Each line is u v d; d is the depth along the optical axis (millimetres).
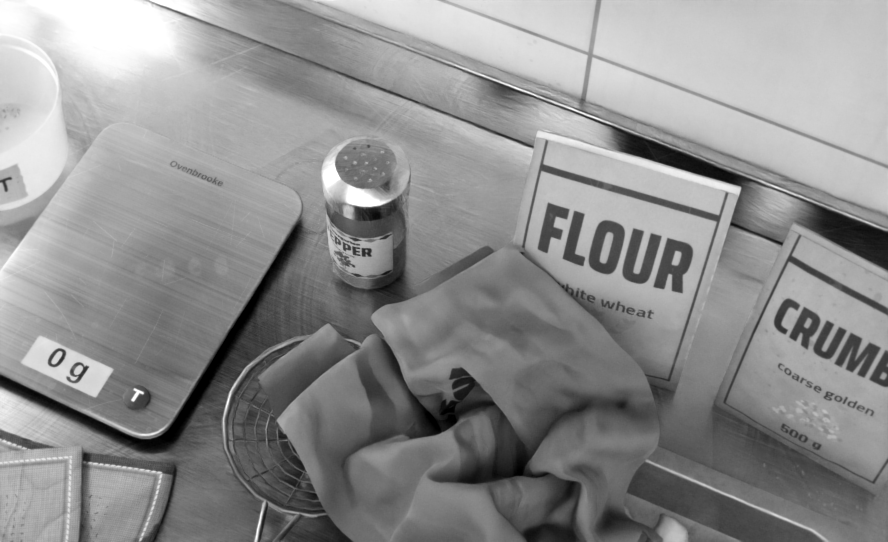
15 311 1033
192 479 990
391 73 1139
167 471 986
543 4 1034
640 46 1024
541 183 919
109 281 1047
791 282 905
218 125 1142
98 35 1187
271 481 990
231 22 1179
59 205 1080
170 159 1102
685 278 923
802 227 893
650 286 932
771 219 1075
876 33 916
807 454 1001
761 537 960
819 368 920
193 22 1195
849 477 992
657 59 1027
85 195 1085
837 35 933
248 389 1025
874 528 977
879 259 1056
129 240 1065
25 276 1048
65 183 1090
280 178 1117
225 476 991
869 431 937
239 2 1152
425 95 1143
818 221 1053
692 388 1030
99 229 1069
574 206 920
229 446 1003
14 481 975
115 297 1040
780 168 1060
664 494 973
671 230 909
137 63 1172
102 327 1028
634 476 974
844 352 905
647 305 942
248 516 977
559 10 1031
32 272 1050
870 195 1039
